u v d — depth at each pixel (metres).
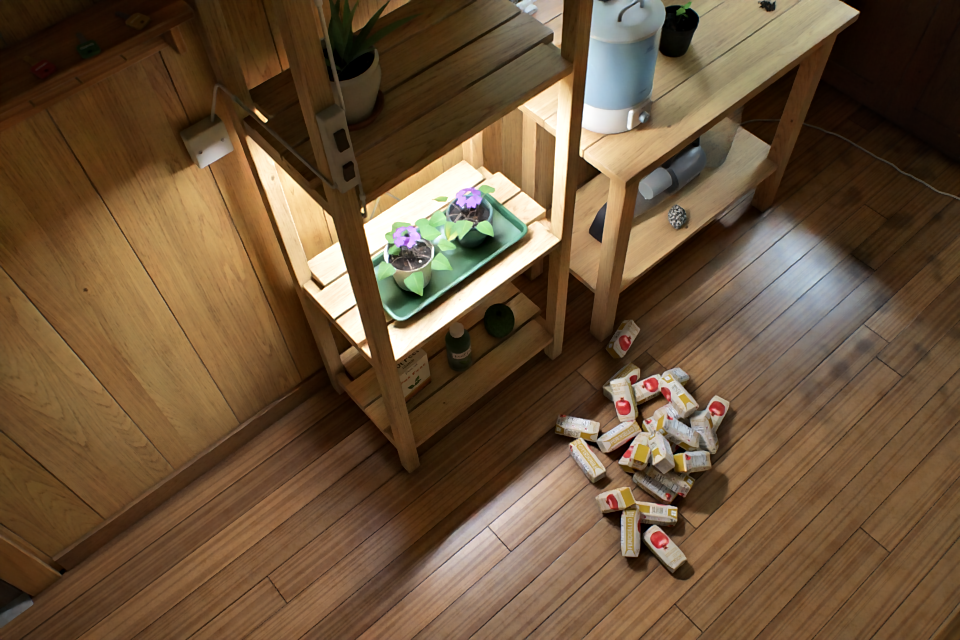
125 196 1.431
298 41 1.009
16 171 1.267
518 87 1.407
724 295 2.368
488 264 1.805
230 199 1.598
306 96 1.083
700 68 1.887
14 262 1.366
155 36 1.161
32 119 1.232
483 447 2.137
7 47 1.137
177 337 1.746
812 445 2.114
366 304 1.476
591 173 2.518
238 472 2.119
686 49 1.899
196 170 1.498
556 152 1.642
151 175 1.439
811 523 2.005
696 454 1.993
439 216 1.757
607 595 1.928
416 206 1.900
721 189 2.320
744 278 2.398
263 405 2.126
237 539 2.025
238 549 2.011
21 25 1.137
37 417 1.622
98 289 1.521
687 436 2.032
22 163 1.266
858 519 2.007
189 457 2.052
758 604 1.907
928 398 2.176
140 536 2.035
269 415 2.150
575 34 1.386
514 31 1.485
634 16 1.602
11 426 1.591
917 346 2.260
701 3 2.010
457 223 1.745
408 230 1.669
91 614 1.938
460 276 1.786
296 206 1.735
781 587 1.926
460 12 1.518
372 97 1.319
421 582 1.957
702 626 1.884
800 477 2.069
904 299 2.343
